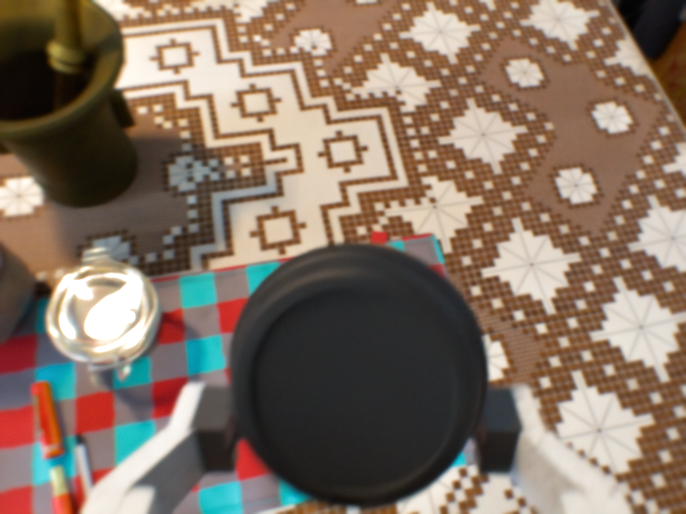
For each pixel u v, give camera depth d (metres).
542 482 0.126
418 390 0.121
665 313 0.456
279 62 0.545
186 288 0.430
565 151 0.524
